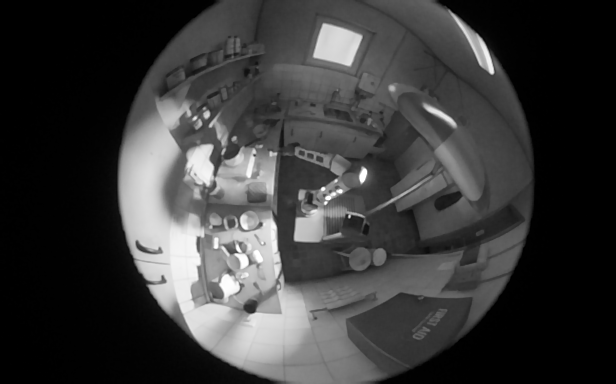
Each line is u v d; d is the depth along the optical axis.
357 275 1.171
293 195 1.807
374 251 1.306
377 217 1.981
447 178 1.128
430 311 0.122
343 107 1.926
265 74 1.170
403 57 0.975
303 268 1.302
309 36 0.831
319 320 0.376
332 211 1.184
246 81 0.770
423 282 0.473
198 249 0.414
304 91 1.580
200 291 0.227
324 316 0.419
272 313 0.398
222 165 0.762
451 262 0.472
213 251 0.492
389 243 1.768
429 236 1.732
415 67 1.078
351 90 1.640
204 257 0.433
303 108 1.591
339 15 0.490
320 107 1.713
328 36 0.860
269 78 1.248
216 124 0.697
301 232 1.004
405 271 0.825
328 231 1.071
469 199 0.130
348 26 0.686
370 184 2.323
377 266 1.329
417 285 0.478
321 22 0.625
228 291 0.306
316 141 1.895
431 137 0.161
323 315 0.431
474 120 0.749
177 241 0.241
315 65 1.283
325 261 1.421
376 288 0.697
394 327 0.137
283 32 0.656
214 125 0.668
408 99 0.184
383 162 2.813
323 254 1.469
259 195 0.809
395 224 1.996
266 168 0.948
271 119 1.290
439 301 0.141
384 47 0.896
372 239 1.746
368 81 1.339
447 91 1.088
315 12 0.435
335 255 1.497
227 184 0.773
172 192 0.168
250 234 0.662
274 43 0.777
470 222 0.910
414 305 0.210
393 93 0.226
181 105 0.227
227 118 0.857
